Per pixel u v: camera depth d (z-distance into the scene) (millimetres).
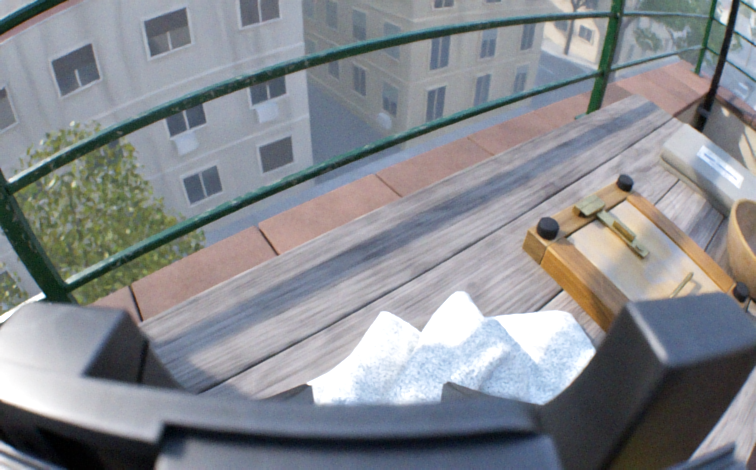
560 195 534
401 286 440
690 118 1446
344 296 426
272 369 370
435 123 692
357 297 425
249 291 429
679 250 429
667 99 1230
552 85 823
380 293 429
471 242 476
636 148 627
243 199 563
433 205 516
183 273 690
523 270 448
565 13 709
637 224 458
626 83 1274
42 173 362
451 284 436
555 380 336
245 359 376
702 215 516
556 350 356
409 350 366
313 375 367
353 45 514
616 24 819
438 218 501
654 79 1349
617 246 433
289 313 412
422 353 316
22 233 373
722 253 463
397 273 446
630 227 454
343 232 485
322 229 759
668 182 567
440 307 400
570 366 339
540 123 1023
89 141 382
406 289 432
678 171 571
